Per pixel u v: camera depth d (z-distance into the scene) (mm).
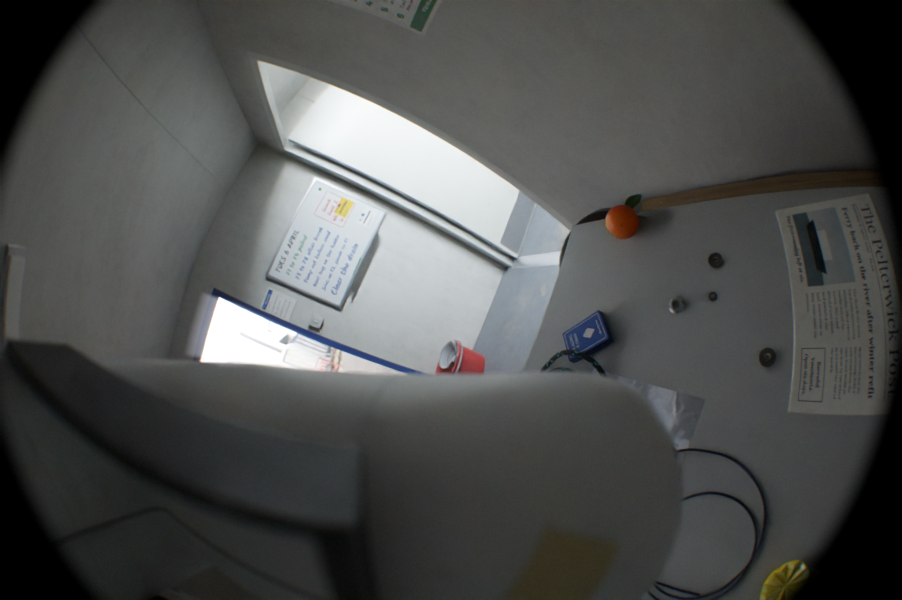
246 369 60
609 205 902
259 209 1542
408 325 1997
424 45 528
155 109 461
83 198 305
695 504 164
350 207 1768
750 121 238
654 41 254
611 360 393
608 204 900
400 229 1930
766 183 303
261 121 1152
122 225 582
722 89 236
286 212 1619
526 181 1024
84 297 432
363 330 1876
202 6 273
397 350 1976
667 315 325
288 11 408
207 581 557
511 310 1954
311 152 1563
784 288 151
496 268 2249
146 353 1009
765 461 109
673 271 335
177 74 448
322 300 1737
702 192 512
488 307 2241
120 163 429
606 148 648
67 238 278
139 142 478
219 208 1422
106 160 349
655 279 365
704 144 404
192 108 671
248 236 1529
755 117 218
